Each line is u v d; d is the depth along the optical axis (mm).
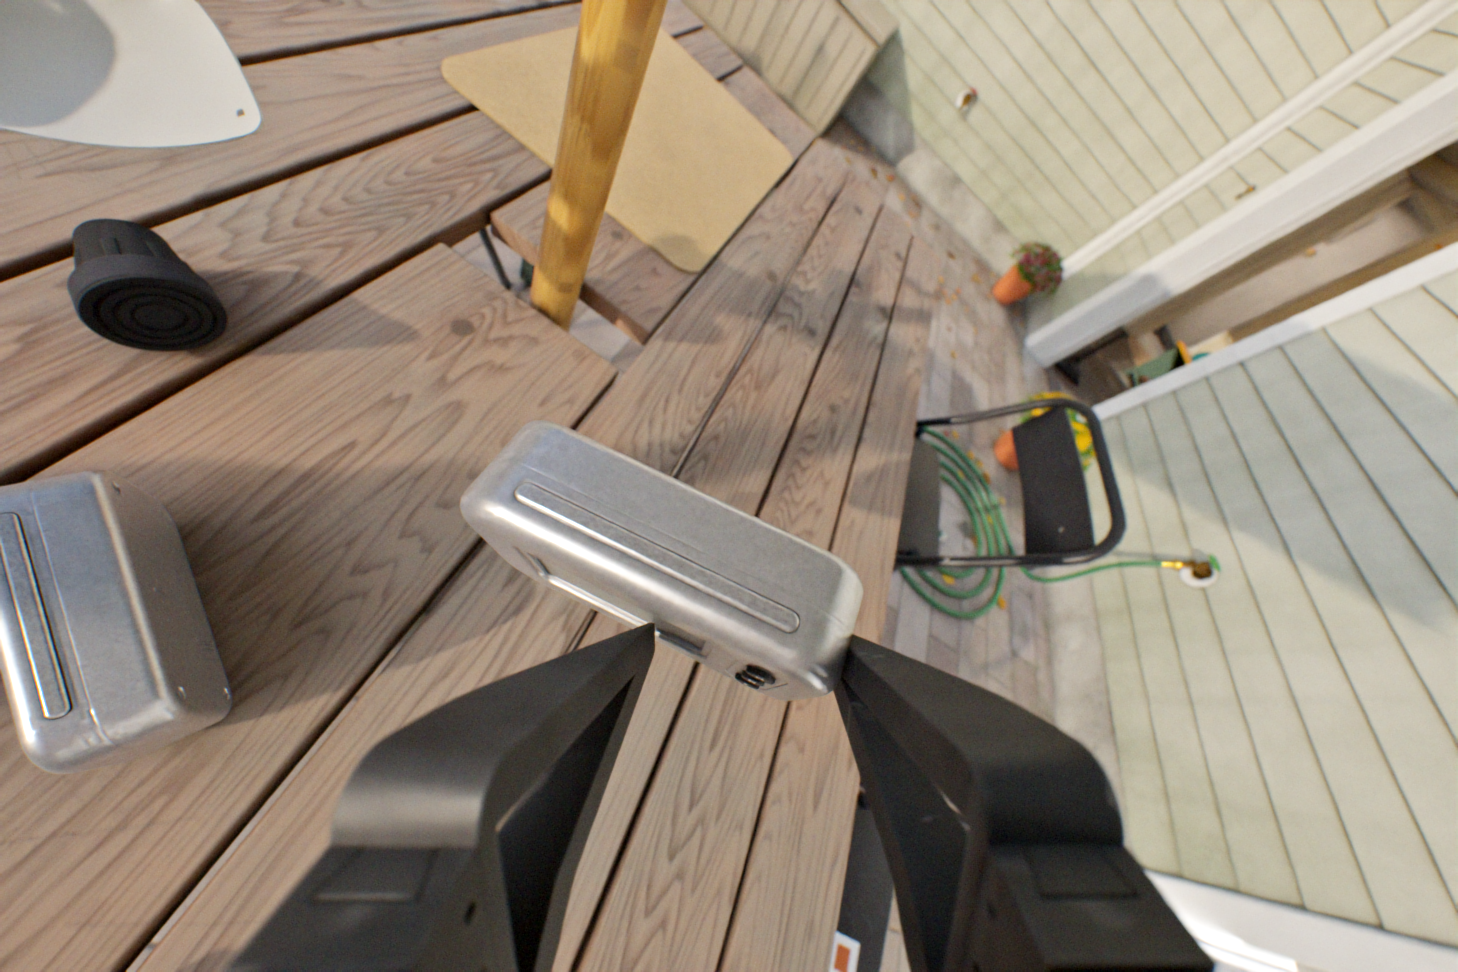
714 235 535
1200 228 2464
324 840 204
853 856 612
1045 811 59
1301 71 2272
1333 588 1282
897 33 2662
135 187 263
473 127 412
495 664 263
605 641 113
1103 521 1960
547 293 369
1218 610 1463
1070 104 2636
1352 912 983
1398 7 2050
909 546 932
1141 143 2655
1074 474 856
